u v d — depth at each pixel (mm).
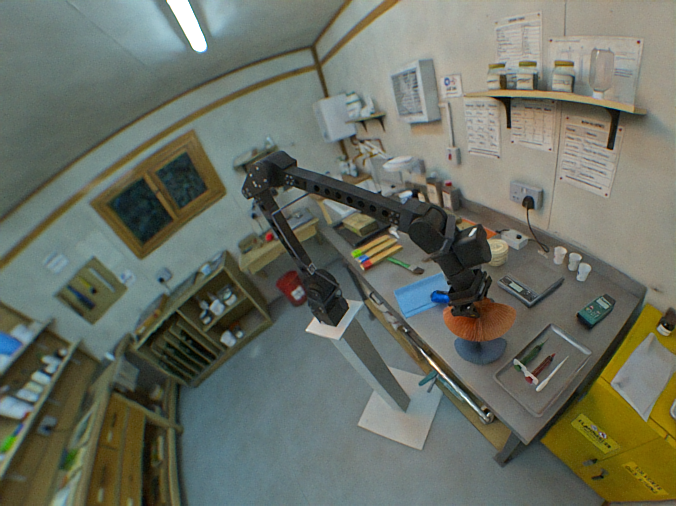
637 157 501
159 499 947
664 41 227
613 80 389
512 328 764
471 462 1327
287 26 679
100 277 890
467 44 576
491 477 1261
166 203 1138
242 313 2256
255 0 367
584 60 397
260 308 2031
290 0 463
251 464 1378
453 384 722
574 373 637
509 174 929
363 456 1403
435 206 444
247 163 1485
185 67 527
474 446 1383
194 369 1770
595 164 623
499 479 1248
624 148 514
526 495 1172
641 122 421
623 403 573
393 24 653
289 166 389
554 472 1223
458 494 1224
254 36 624
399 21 625
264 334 2176
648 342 647
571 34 357
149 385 1647
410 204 424
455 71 709
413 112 988
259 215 1856
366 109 1224
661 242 600
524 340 732
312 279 667
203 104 908
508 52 519
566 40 379
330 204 1679
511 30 445
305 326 2155
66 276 659
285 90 1273
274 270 2296
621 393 586
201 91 833
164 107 714
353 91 1263
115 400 907
